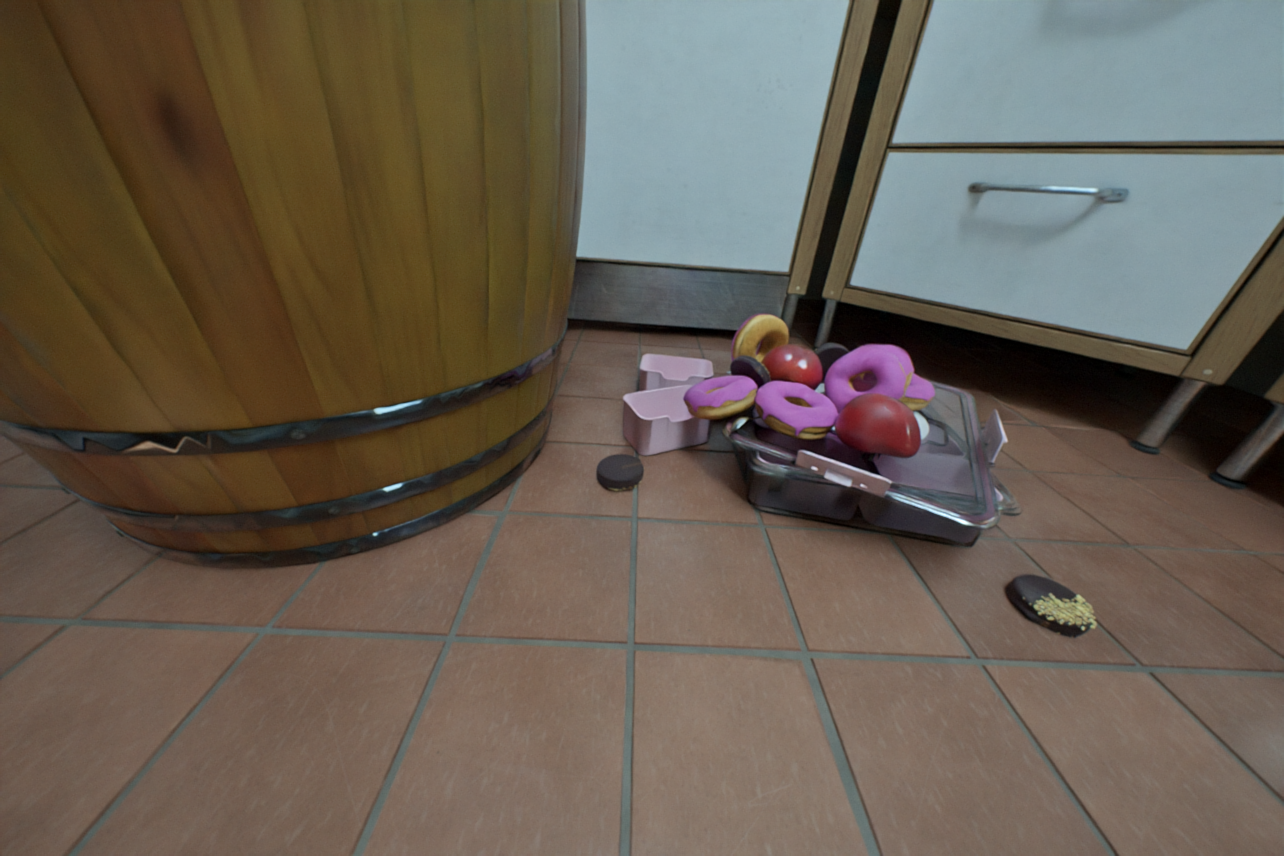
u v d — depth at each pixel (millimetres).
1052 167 708
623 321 1088
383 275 294
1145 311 683
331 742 284
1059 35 662
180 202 226
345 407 329
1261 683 369
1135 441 750
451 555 430
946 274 852
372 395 335
